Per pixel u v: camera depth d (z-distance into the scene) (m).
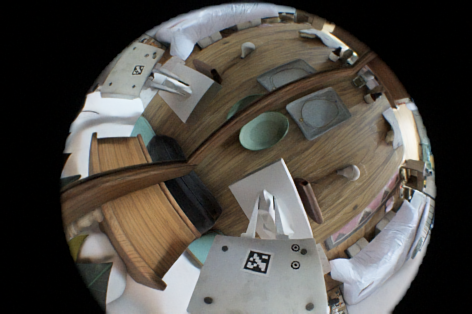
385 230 0.679
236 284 0.069
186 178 0.272
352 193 0.277
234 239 0.109
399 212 0.557
